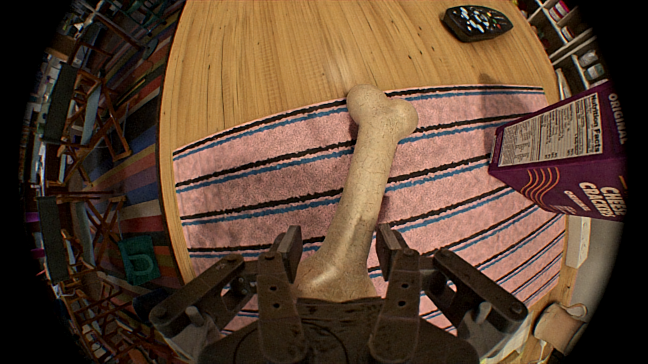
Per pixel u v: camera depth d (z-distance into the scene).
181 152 0.218
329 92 0.207
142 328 1.045
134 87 1.156
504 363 0.134
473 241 0.177
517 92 0.177
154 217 1.044
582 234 0.118
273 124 0.206
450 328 0.170
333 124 0.200
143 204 1.063
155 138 1.077
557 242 0.152
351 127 0.198
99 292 1.173
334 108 0.201
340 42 0.210
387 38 0.205
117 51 1.333
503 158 0.151
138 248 0.890
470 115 0.186
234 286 0.082
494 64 0.188
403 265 0.078
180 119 0.226
